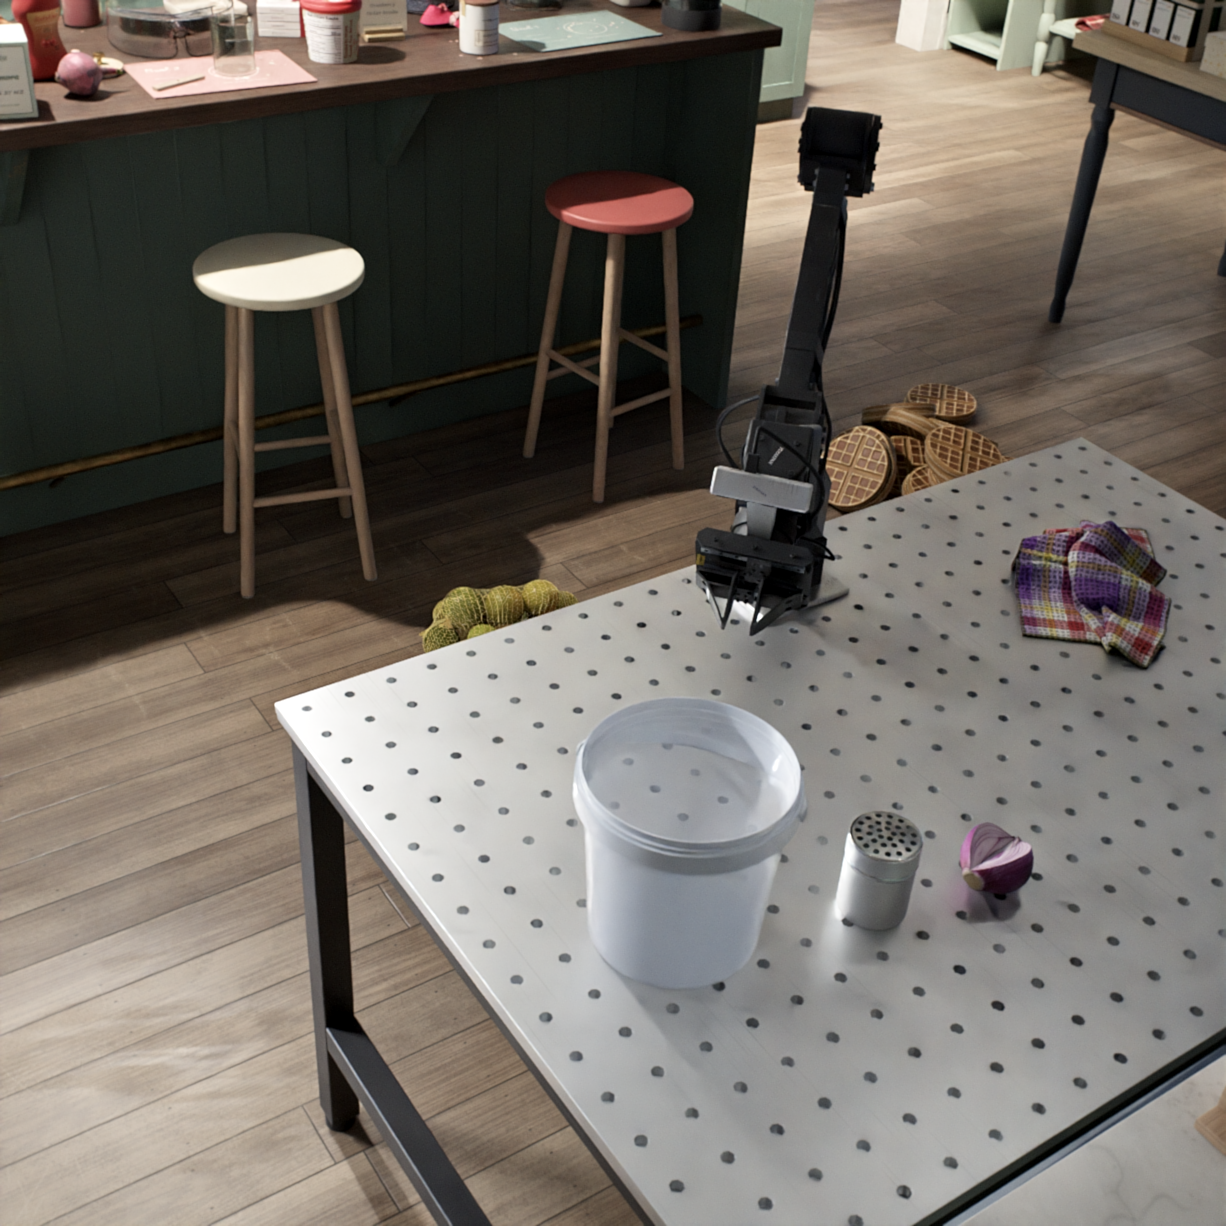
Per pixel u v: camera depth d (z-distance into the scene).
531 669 1.804
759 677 1.816
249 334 2.846
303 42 3.067
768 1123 1.313
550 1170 2.084
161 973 2.321
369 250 3.390
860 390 4.009
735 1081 1.346
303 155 3.191
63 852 2.512
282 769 2.704
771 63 5.577
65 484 3.259
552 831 1.586
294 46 3.042
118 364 3.200
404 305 3.511
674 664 1.827
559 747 1.694
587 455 3.656
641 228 3.157
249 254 2.912
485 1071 2.209
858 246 4.805
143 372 3.240
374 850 1.614
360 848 2.557
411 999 2.307
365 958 2.367
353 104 2.896
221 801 2.630
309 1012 2.277
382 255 3.414
